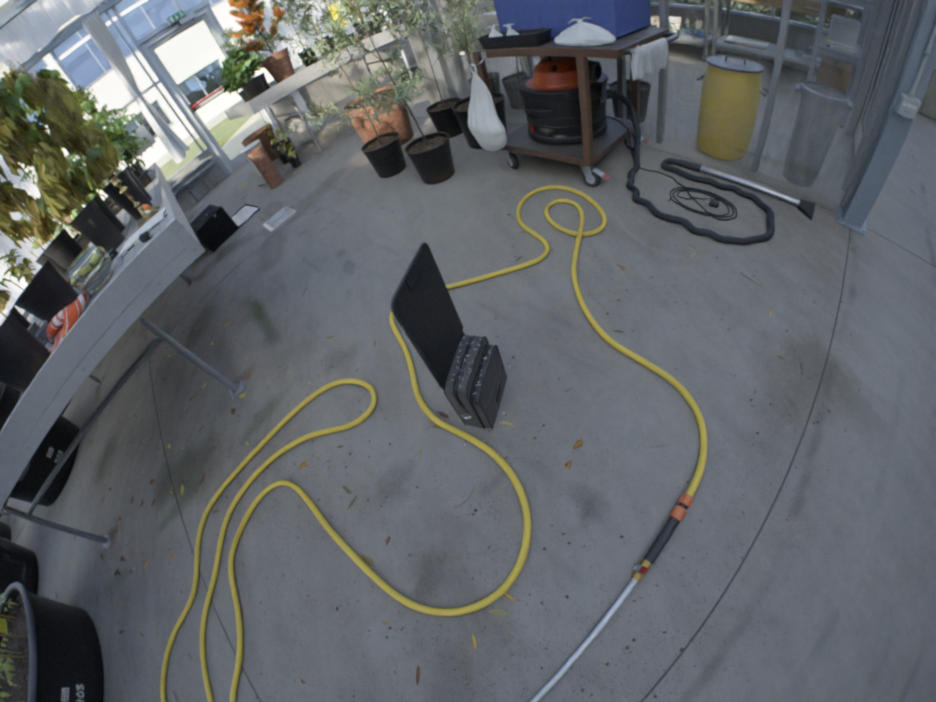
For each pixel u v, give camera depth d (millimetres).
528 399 1088
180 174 3532
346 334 1475
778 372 875
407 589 873
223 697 769
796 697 434
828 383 797
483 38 1251
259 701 752
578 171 1689
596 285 1251
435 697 695
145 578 1081
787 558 624
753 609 596
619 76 1464
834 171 1228
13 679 583
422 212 1838
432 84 2472
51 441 1545
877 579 485
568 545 831
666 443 891
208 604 955
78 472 1620
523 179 1767
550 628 731
